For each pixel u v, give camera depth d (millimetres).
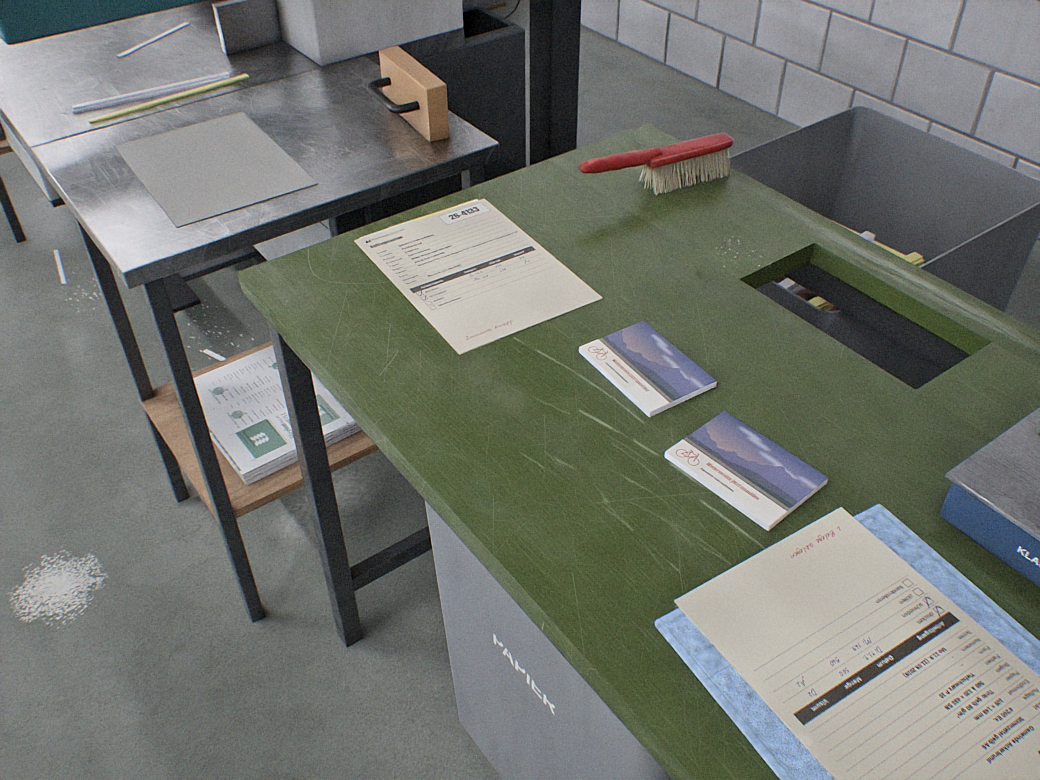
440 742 1806
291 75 1928
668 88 3986
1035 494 957
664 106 3858
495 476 1086
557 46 3067
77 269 3016
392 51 1759
